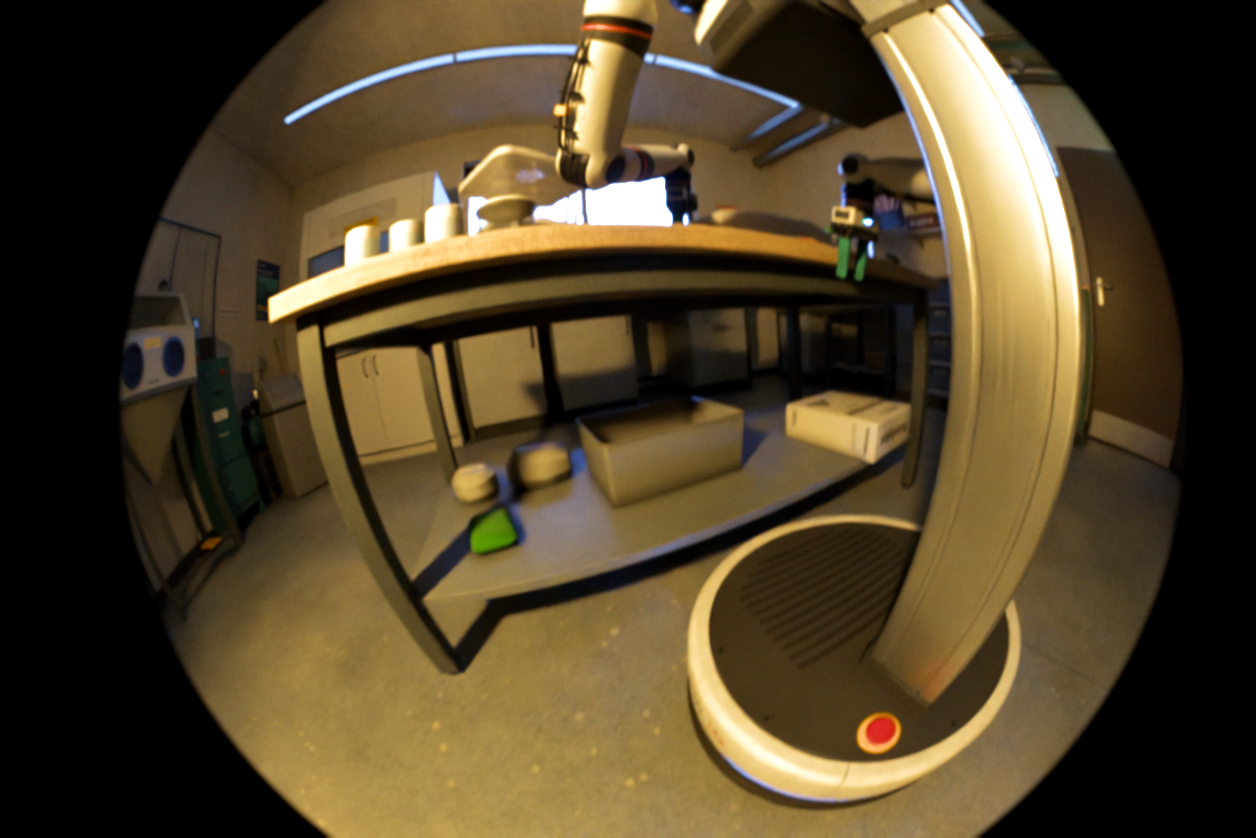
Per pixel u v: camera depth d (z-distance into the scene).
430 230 0.392
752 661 0.311
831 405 1.037
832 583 0.407
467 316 0.878
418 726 0.325
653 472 0.805
